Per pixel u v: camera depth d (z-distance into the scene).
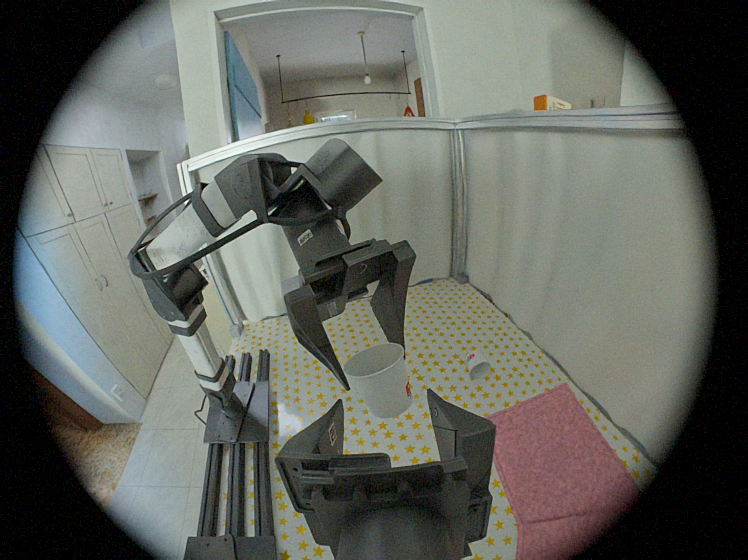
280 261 0.825
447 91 0.821
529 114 0.391
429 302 0.900
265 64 1.781
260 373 0.628
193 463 0.875
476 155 0.715
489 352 0.634
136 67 0.901
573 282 0.454
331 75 2.625
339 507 0.073
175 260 0.258
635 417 0.257
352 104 3.003
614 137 0.249
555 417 0.382
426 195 0.868
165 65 1.059
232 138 0.772
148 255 0.244
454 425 0.108
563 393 0.429
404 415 0.507
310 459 0.092
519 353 0.600
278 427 0.493
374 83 2.901
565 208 0.434
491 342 0.667
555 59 0.593
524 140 0.489
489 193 0.731
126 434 0.923
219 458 0.382
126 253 1.411
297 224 0.212
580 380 0.424
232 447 0.402
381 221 0.861
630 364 0.289
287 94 2.669
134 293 1.460
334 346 0.752
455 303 0.871
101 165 1.050
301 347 0.759
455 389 0.549
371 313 0.885
